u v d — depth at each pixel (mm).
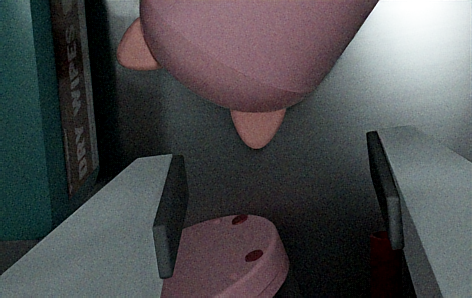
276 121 414
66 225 146
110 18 461
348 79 461
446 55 456
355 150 466
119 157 472
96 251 134
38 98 394
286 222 474
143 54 415
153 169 170
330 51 392
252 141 417
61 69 410
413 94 460
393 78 459
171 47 383
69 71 421
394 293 438
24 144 395
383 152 168
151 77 465
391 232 149
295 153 468
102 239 138
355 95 462
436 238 125
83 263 130
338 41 392
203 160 471
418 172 152
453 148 464
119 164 473
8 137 394
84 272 127
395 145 168
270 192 472
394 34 456
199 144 469
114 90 467
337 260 476
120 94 467
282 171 470
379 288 439
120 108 468
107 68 465
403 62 458
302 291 479
